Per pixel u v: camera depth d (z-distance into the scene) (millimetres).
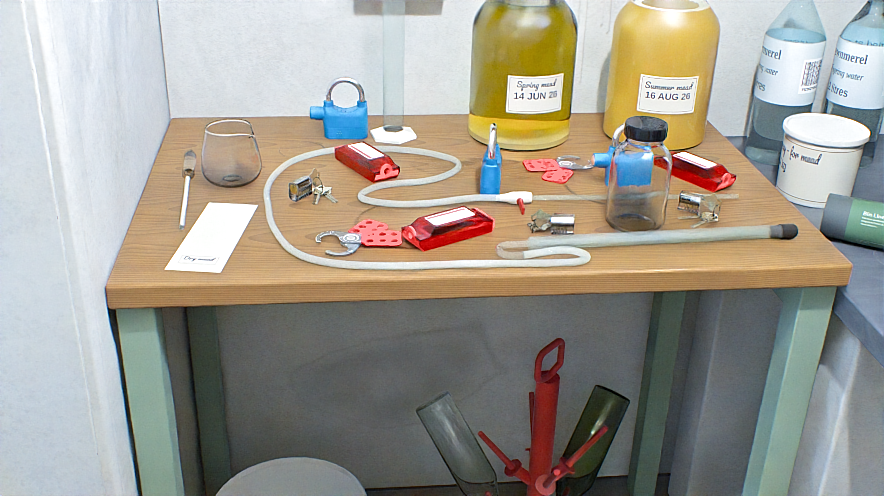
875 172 1698
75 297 1053
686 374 2090
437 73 1735
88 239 1064
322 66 1707
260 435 2049
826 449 1440
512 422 2099
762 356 1887
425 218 1308
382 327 1960
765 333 1863
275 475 1811
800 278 1286
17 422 1110
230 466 2077
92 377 1101
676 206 1432
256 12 1653
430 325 1969
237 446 2055
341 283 1219
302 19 1666
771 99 1665
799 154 1540
